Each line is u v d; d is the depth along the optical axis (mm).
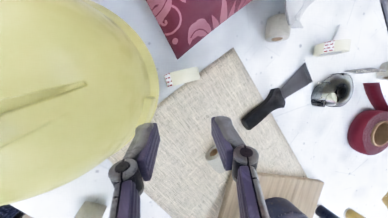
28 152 100
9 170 100
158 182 287
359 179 453
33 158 103
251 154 70
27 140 97
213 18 208
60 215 253
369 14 359
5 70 85
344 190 443
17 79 88
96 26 129
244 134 321
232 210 325
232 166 77
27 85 90
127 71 146
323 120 378
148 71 200
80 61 109
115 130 146
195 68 226
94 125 122
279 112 338
